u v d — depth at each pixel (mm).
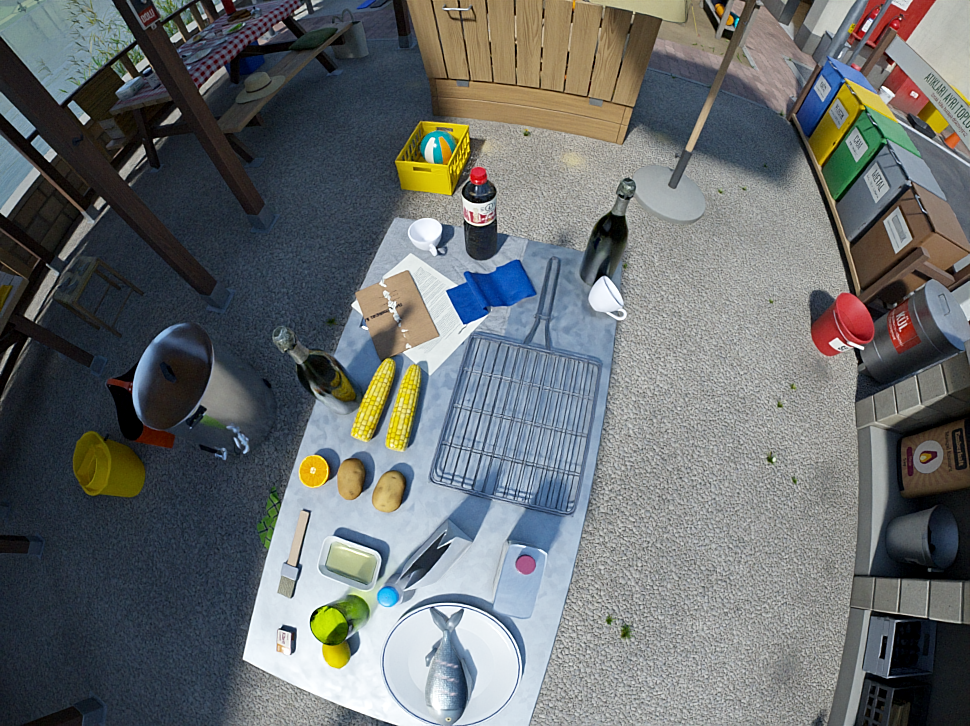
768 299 1796
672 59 2820
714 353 1686
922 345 1196
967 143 1073
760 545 1357
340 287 1853
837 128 1859
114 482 1297
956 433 1006
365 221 2007
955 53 2203
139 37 851
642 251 1900
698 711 1112
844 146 1807
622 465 1518
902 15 2207
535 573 570
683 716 1111
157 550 1380
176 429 1108
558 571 724
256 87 1896
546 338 878
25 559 1291
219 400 1203
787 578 1289
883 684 877
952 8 1851
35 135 1510
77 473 1221
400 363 893
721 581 1317
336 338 1751
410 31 2750
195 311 1844
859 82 1687
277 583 714
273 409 1593
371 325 922
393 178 2129
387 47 2891
